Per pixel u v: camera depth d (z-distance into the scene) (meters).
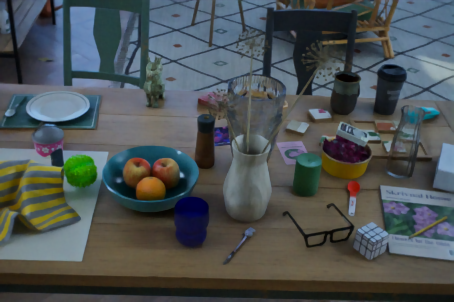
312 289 1.479
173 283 1.458
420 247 1.570
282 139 1.966
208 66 4.050
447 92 3.930
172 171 1.640
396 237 1.597
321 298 1.586
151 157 1.746
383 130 2.012
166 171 1.633
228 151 1.893
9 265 1.449
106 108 2.065
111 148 1.871
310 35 2.499
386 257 1.541
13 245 1.501
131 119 2.016
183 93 2.178
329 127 2.042
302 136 1.987
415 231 1.620
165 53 4.176
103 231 1.564
